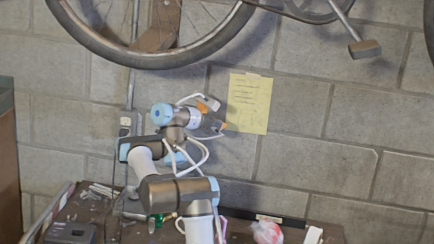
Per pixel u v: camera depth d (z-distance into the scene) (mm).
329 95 1794
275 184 1936
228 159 1920
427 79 1726
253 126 1860
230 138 1891
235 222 1883
